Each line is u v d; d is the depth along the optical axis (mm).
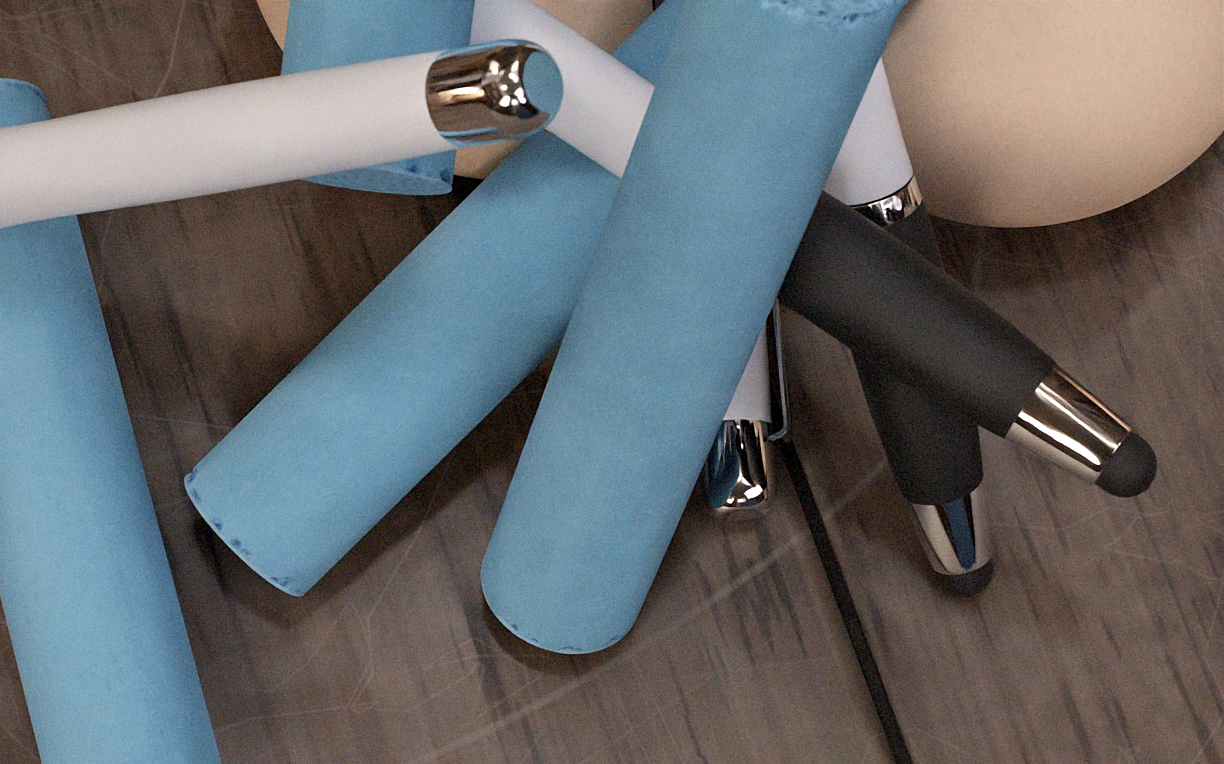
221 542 382
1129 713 381
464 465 386
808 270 341
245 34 402
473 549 383
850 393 391
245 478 363
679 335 329
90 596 359
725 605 382
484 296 358
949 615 384
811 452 389
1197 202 401
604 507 351
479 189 364
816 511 389
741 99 304
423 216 395
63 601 359
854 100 308
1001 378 337
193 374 388
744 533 385
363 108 309
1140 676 382
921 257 343
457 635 380
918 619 383
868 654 384
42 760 361
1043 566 386
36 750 374
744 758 377
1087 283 397
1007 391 337
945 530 374
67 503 362
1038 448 339
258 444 364
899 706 380
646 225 322
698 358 332
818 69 300
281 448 362
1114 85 364
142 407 387
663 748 377
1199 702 382
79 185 336
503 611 370
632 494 349
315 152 315
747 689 380
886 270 340
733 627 382
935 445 367
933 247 359
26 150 341
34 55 399
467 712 377
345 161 314
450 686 378
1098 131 366
